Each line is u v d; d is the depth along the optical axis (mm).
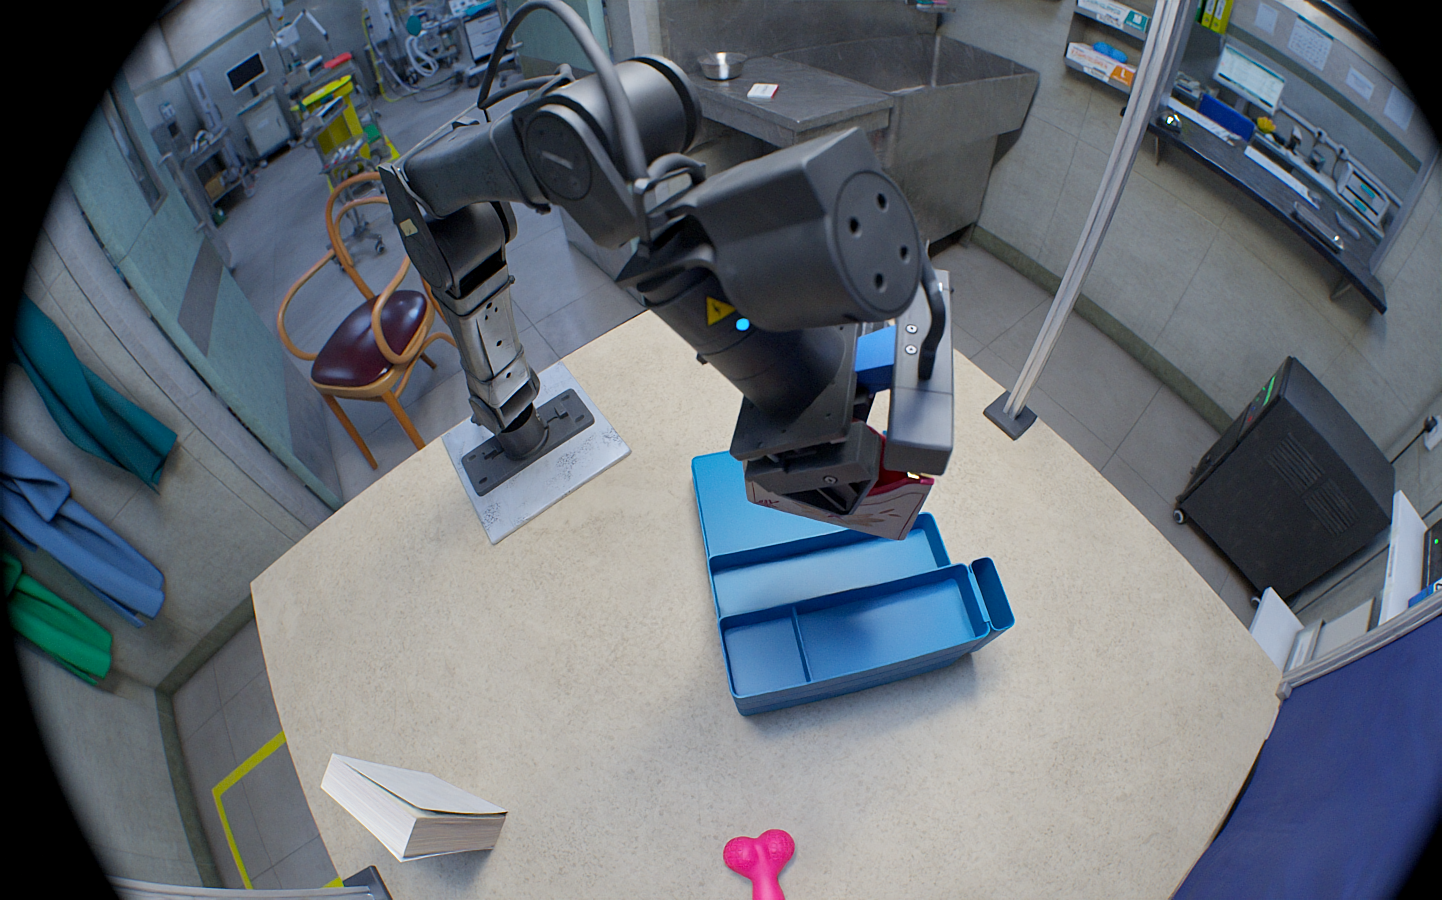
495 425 604
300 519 1331
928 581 529
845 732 536
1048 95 1482
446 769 506
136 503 825
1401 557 454
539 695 558
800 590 571
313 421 1651
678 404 761
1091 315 1950
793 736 536
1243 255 1241
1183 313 1576
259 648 1306
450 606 611
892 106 1142
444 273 361
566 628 599
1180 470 1599
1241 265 1267
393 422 1777
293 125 4327
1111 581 607
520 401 612
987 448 715
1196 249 1389
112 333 587
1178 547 1449
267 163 4197
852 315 192
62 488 561
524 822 482
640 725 543
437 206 300
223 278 1186
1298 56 1576
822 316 199
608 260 2024
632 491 691
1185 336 1619
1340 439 885
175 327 801
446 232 349
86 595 736
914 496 386
